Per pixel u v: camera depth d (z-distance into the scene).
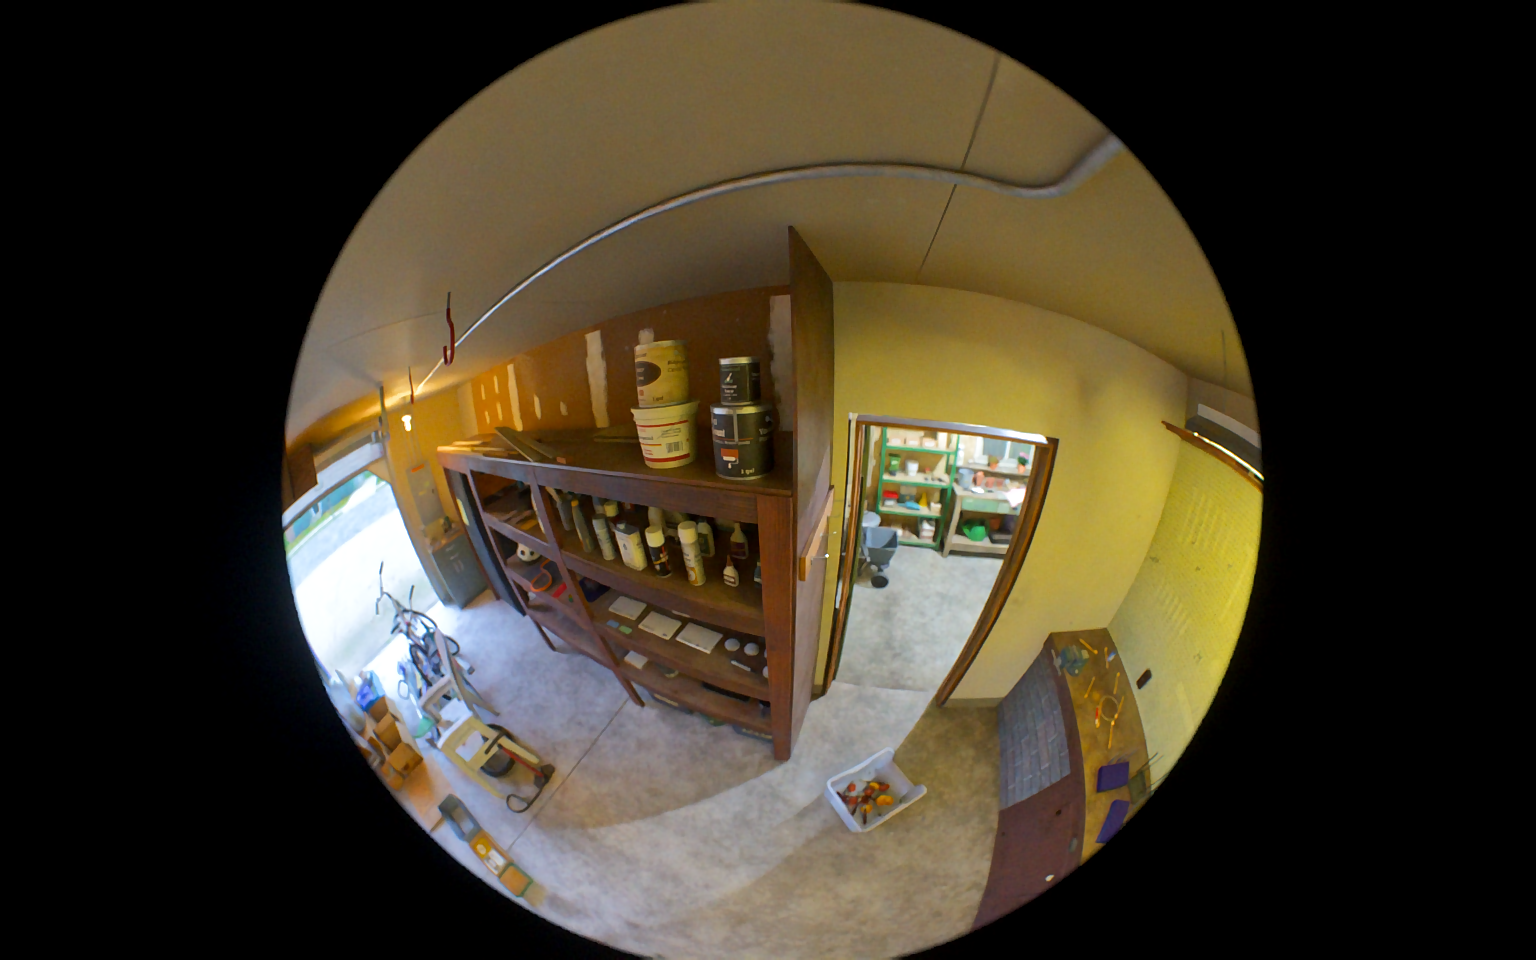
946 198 0.314
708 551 1.257
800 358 0.675
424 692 1.011
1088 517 0.982
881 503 3.905
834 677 2.156
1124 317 0.430
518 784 0.894
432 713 0.755
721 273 0.909
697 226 0.506
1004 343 0.912
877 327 1.073
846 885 0.582
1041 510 1.092
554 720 1.563
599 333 1.463
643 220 0.396
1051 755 0.694
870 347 1.113
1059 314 0.754
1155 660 0.471
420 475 2.022
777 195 0.392
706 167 0.283
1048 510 1.066
